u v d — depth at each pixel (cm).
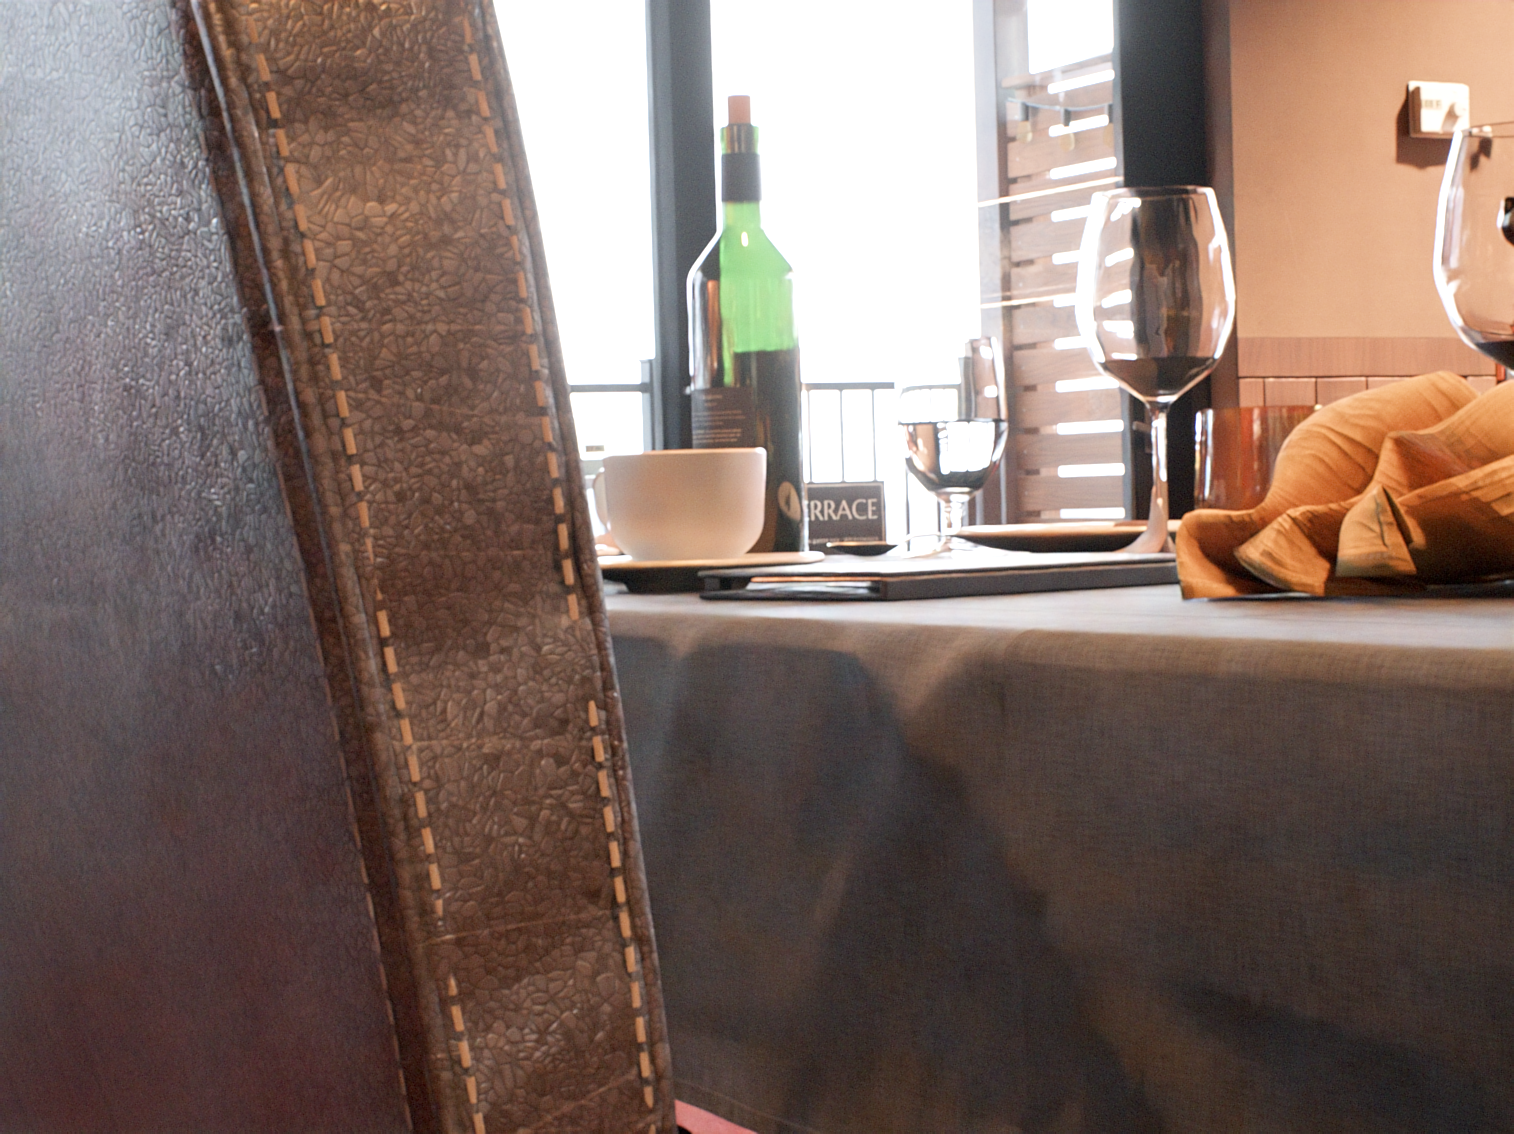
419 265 52.4
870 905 113.1
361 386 52.0
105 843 65.9
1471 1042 84.0
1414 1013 86.1
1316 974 90.0
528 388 53.6
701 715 124.7
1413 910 85.9
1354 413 122.5
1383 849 86.9
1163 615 111.1
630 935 54.9
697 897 126.4
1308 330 535.9
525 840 53.7
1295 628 98.4
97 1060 70.3
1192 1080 95.8
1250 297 529.7
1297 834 90.4
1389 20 544.3
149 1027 66.0
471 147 53.0
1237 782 92.9
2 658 70.5
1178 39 533.1
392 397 52.3
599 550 188.2
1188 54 532.7
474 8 53.0
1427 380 121.6
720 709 123.5
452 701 53.2
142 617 60.2
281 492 52.7
